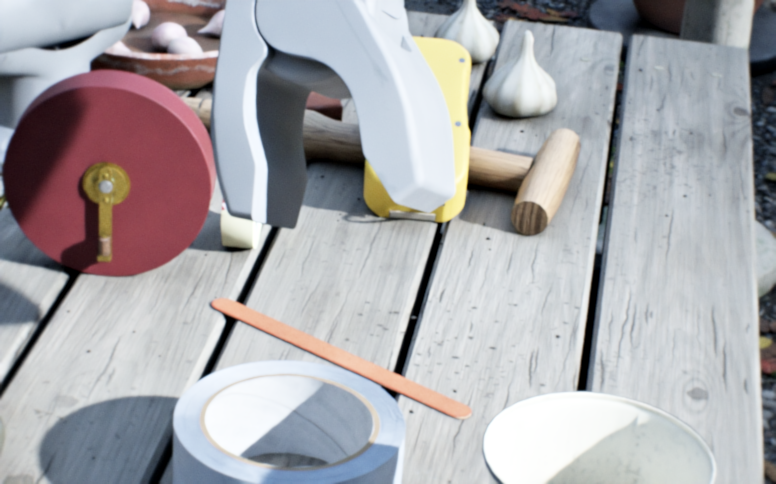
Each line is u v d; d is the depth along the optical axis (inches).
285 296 44.09
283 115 37.49
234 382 37.20
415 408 40.16
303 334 42.46
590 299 49.13
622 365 42.31
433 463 38.36
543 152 49.84
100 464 37.54
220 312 43.23
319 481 34.41
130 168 43.11
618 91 142.66
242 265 45.30
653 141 53.41
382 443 35.65
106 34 49.09
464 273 45.68
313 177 49.87
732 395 41.47
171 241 43.89
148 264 44.18
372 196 47.73
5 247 45.31
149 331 42.26
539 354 42.50
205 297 43.80
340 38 35.05
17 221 43.80
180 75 53.93
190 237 43.83
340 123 50.29
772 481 97.55
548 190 47.87
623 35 149.05
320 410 37.76
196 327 42.56
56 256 44.16
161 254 44.05
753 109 141.51
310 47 35.22
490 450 31.77
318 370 37.81
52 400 39.49
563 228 48.18
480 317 43.82
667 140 53.54
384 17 36.12
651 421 32.83
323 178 49.85
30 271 44.34
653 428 32.84
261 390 37.53
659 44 60.23
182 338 42.09
